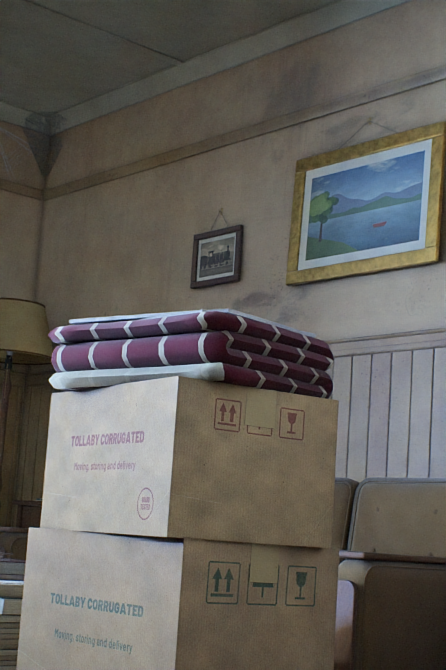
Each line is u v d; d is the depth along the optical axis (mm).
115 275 5920
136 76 5856
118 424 1648
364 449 4504
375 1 4802
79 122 6366
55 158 6512
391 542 4001
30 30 5401
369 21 4846
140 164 5873
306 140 5021
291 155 5078
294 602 1620
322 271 4775
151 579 1553
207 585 1530
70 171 6378
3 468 6242
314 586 1644
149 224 5770
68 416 1776
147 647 1539
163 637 1515
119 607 1599
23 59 5741
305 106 5058
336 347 4685
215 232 5344
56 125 6516
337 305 4741
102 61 5699
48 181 6531
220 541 1548
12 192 6410
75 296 6160
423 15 4628
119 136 6078
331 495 1650
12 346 5771
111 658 1596
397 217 4543
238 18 5130
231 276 5218
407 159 4560
